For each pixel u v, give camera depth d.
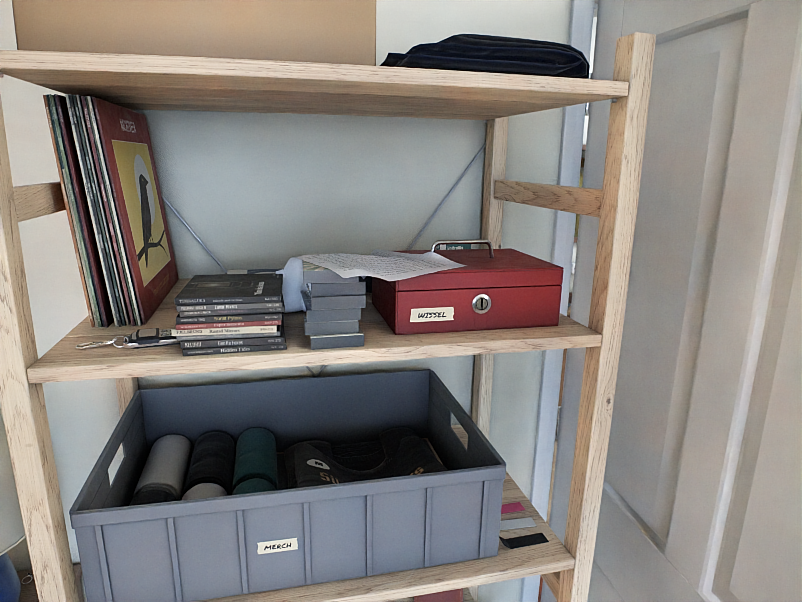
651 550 1.027
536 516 0.975
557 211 1.245
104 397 1.125
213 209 1.086
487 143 1.155
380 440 1.169
